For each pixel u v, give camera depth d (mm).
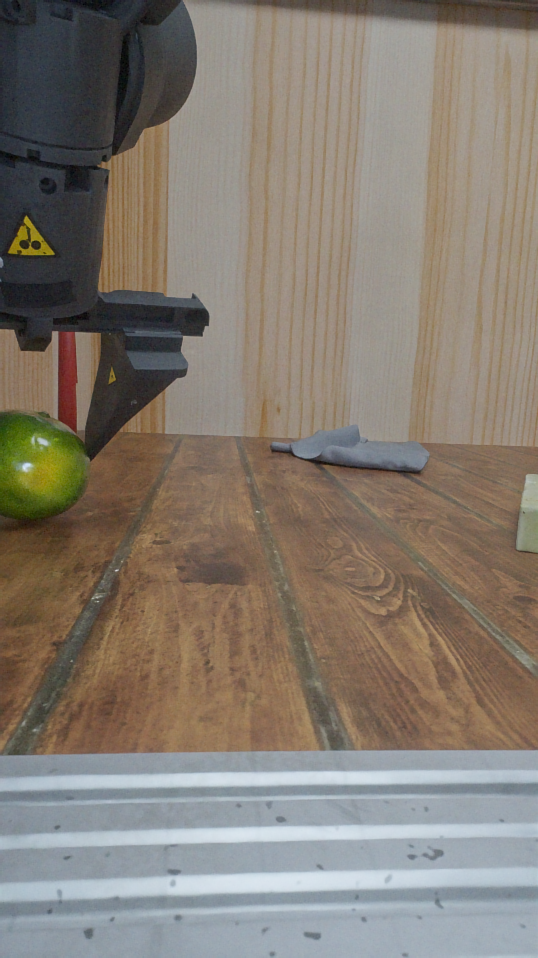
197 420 818
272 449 675
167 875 79
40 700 156
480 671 183
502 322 831
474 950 71
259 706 158
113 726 146
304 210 786
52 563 263
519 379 846
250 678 172
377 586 253
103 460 558
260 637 199
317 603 231
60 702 156
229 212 779
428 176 792
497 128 790
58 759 101
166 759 102
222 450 668
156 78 247
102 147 237
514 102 787
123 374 304
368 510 397
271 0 745
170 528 330
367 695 166
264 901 79
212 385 812
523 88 785
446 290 818
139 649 187
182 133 760
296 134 771
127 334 298
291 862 82
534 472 606
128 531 320
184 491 432
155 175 765
